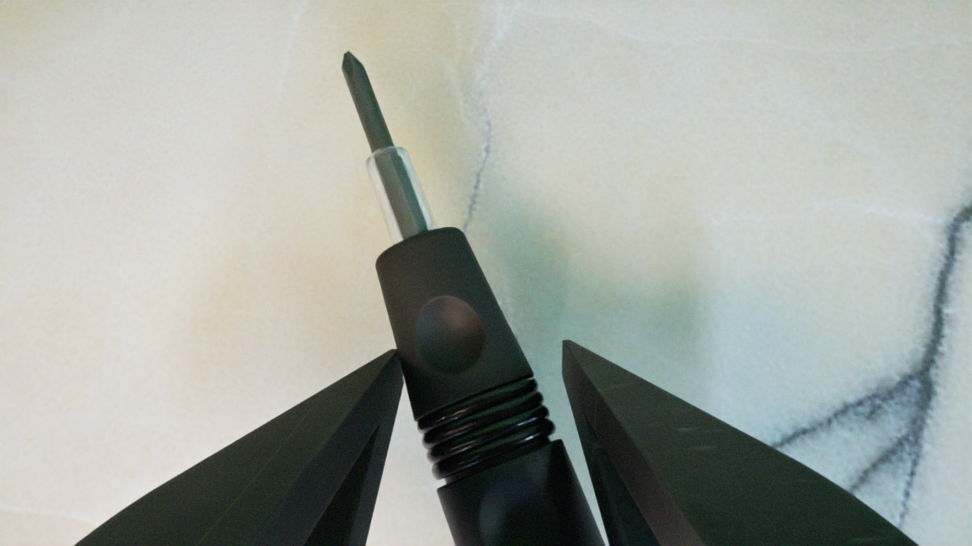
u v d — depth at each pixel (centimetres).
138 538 6.0
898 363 15.7
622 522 8.8
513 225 17.1
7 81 18.9
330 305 16.7
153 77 18.8
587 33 18.6
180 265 17.2
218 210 17.6
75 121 18.5
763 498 6.0
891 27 18.2
